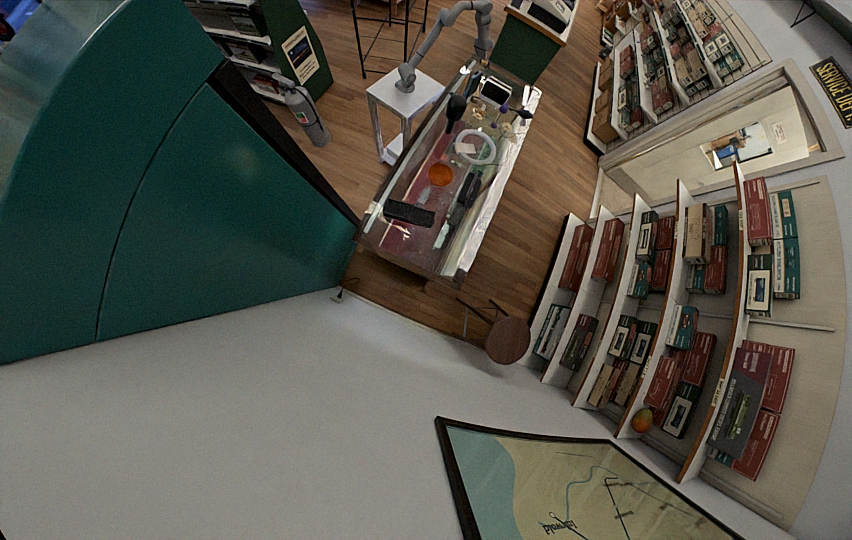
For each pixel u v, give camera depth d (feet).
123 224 0.511
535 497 1.035
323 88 5.485
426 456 1.251
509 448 1.632
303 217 2.418
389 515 0.692
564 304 6.490
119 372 0.447
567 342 4.973
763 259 1.479
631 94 5.897
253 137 1.142
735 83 2.237
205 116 0.725
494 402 2.713
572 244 6.553
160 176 0.629
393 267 5.898
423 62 6.388
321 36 5.642
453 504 0.880
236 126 0.959
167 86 0.458
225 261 1.381
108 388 0.356
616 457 1.786
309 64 4.324
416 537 0.612
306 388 1.383
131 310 0.628
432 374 2.914
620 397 3.216
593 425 2.813
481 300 6.344
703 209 2.614
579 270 6.060
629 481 1.303
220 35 2.640
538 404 3.180
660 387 2.384
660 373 2.501
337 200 3.170
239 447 0.640
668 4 4.326
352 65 5.866
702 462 1.389
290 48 3.451
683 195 3.050
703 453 1.367
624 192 8.007
